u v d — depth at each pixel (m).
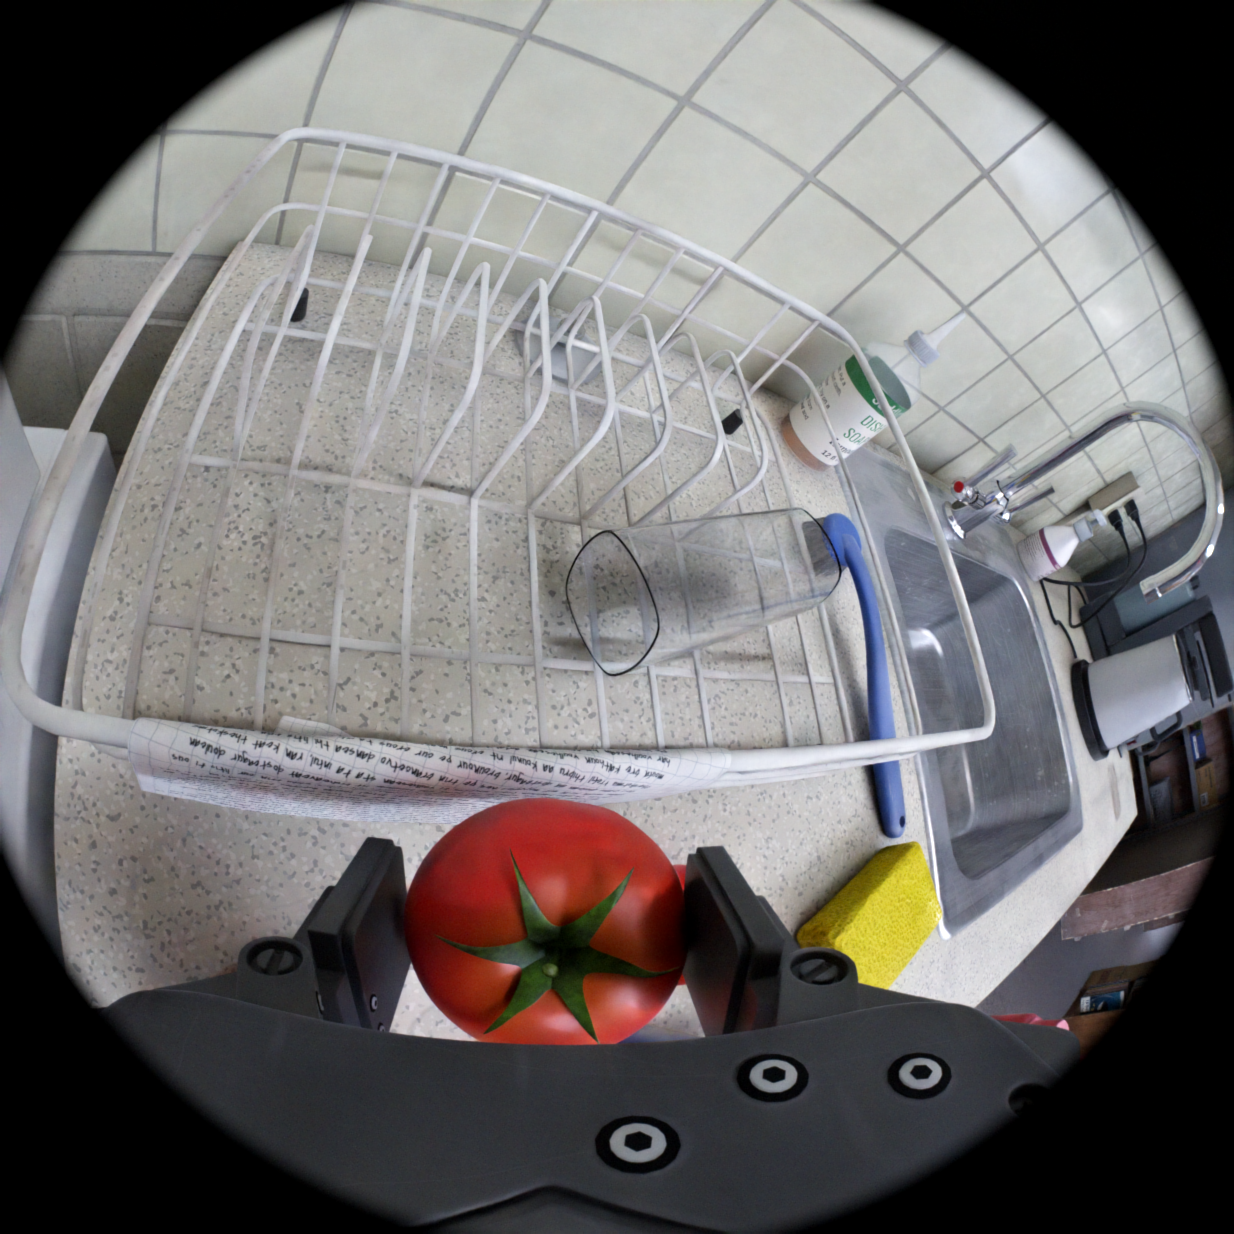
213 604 0.214
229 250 0.294
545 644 0.292
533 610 0.269
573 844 0.099
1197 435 0.330
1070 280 0.353
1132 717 0.619
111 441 0.425
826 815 0.340
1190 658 0.683
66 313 0.274
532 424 0.233
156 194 0.225
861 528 0.492
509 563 0.300
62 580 0.214
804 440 0.470
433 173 0.287
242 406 0.191
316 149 0.246
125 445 0.437
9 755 0.159
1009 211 0.302
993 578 0.693
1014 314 0.408
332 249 0.324
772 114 0.261
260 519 0.239
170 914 0.153
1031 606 0.713
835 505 0.491
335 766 0.109
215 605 0.214
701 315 0.433
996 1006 1.640
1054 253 0.330
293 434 0.264
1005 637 0.734
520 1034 0.084
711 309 0.427
